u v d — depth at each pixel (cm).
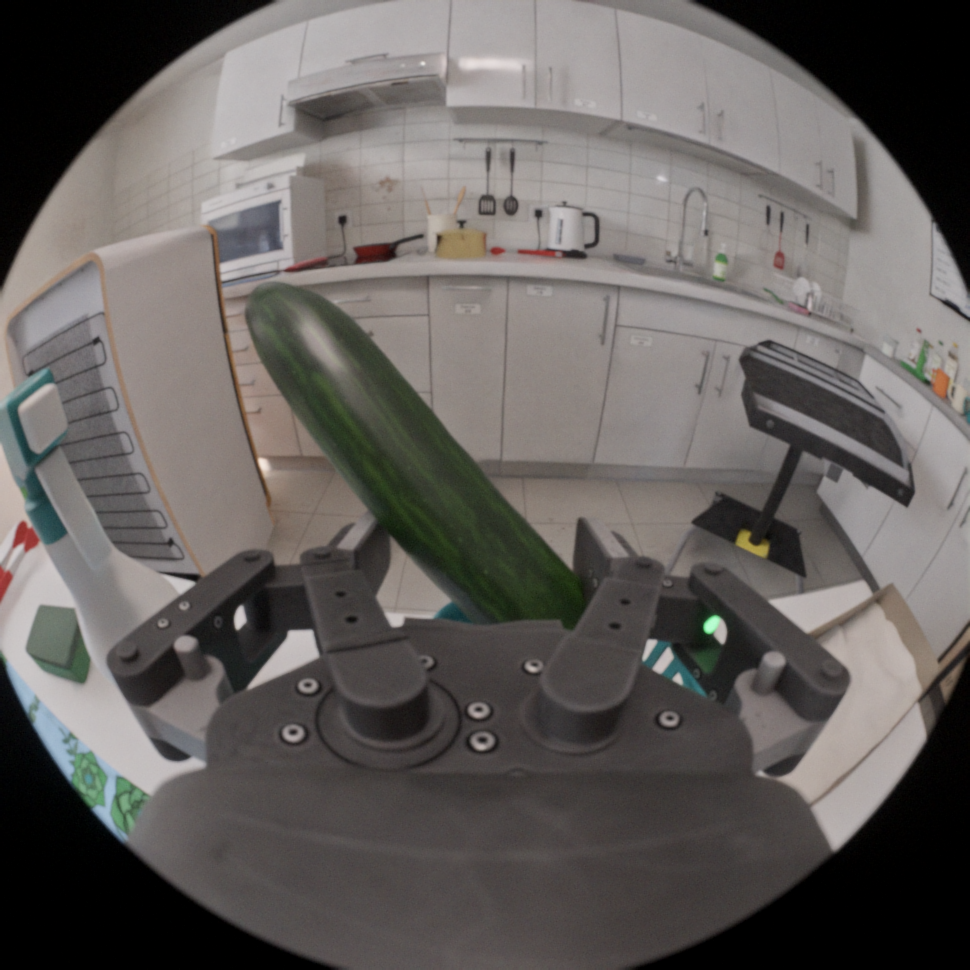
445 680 5.8
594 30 73.1
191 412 84.9
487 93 97.1
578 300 121.9
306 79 81.4
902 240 83.9
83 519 8.6
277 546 132.9
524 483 167.1
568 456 156.0
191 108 97.6
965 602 43.7
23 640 16.0
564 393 141.1
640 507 155.2
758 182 126.8
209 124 108.9
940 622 55.2
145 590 13.8
